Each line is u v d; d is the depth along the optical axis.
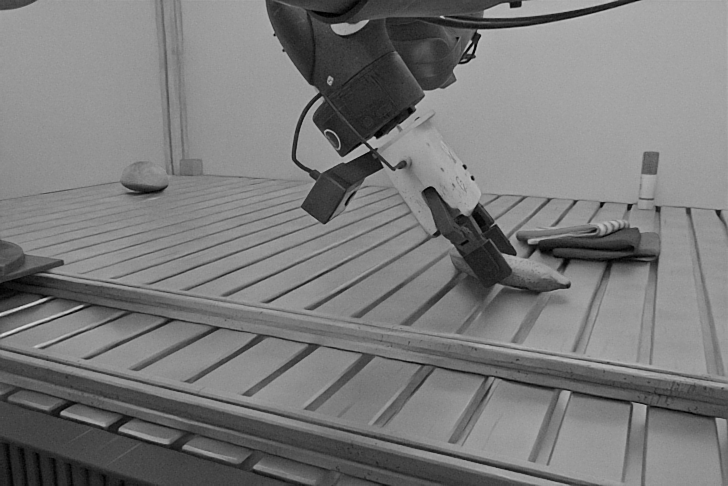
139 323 0.548
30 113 1.200
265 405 0.362
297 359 0.488
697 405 0.395
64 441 0.368
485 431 0.376
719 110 1.082
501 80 1.218
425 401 0.412
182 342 0.510
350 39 0.601
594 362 0.428
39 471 0.370
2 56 1.138
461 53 0.928
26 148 1.199
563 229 0.814
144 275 0.691
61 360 0.422
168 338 0.515
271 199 1.190
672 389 0.399
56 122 1.253
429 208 0.613
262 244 0.836
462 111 1.260
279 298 0.617
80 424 0.387
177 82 1.491
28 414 0.398
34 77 1.200
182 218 1.005
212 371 0.454
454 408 0.403
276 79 1.414
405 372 0.455
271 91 1.425
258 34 1.410
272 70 1.414
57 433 0.376
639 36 1.108
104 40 1.338
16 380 0.426
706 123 1.094
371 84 0.607
